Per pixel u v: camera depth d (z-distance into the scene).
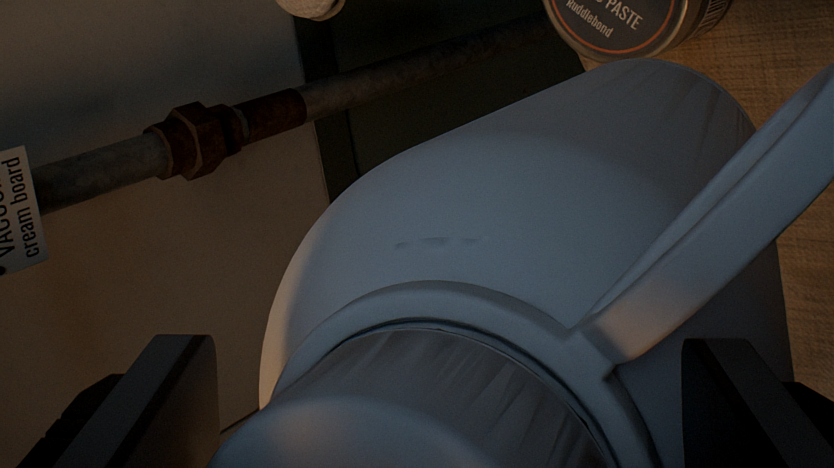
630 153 0.150
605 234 0.124
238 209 0.659
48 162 0.565
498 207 0.128
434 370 0.100
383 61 0.702
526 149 0.140
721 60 0.580
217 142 0.569
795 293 0.573
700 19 0.537
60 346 0.558
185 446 0.104
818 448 0.084
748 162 0.109
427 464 0.089
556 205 0.128
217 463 0.098
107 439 0.089
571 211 0.127
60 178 0.505
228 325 0.643
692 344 0.107
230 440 0.098
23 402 0.539
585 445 0.102
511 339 0.112
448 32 0.839
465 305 0.114
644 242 0.125
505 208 0.128
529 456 0.091
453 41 0.756
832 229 0.549
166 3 0.635
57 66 0.575
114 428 0.092
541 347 0.110
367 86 0.674
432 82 0.817
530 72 0.920
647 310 0.097
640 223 0.128
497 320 0.112
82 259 0.574
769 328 0.130
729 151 0.215
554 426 0.099
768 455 0.083
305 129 0.710
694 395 0.107
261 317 0.664
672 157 0.164
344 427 0.092
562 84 0.251
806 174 0.088
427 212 0.131
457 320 0.114
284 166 0.692
